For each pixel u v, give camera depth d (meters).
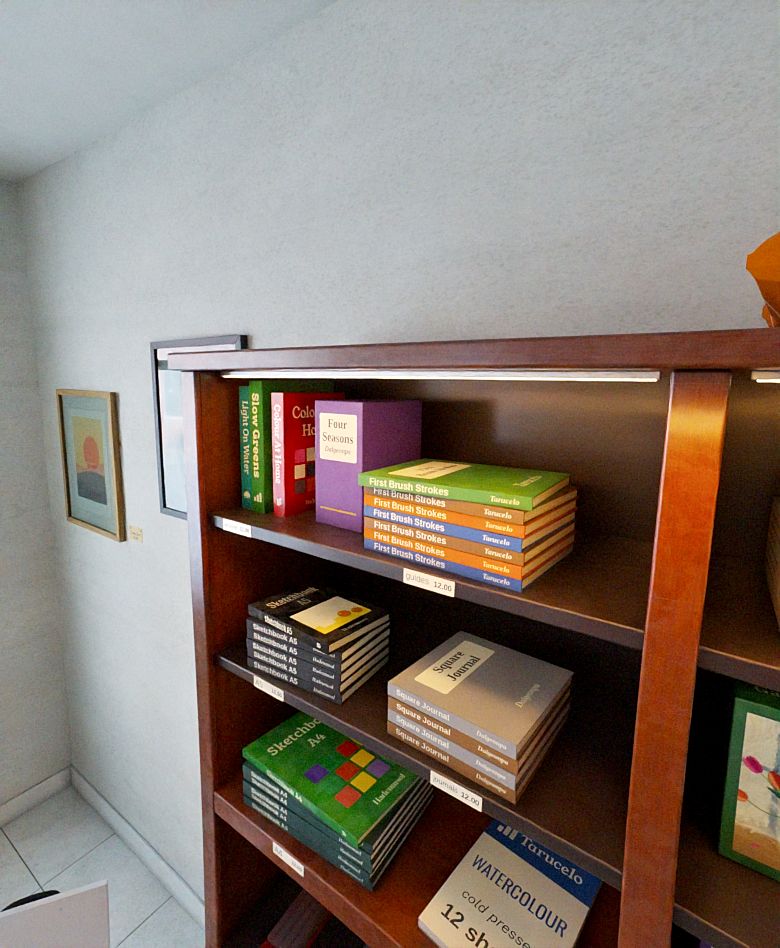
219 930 0.999
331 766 0.892
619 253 0.764
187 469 0.869
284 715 1.095
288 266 1.175
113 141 1.548
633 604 0.537
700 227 0.701
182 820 1.804
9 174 1.905
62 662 2.297
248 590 0.976
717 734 0.729
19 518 2.099
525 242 0.845
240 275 1.278
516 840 0.845
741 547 0.693
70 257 1.805
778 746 0.503
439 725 0.656
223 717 0.957
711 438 0.412
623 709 0.779
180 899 1.847
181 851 1.833
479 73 0.858
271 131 1.157
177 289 1.445
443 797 0.945
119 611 1.911
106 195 1.611
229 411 0.898
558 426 0.822
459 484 0.612
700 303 0.711
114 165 1.562
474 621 0.959
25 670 2.179
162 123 1.394
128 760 2.016
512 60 0.824
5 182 1.956
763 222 0.661
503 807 0.595
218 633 0.927
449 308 0.943
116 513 1.779
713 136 0.682
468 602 0.962
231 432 0.906
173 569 1.640
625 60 0.732
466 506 0.592
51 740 2.297
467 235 0.905
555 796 0.612
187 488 0.876
